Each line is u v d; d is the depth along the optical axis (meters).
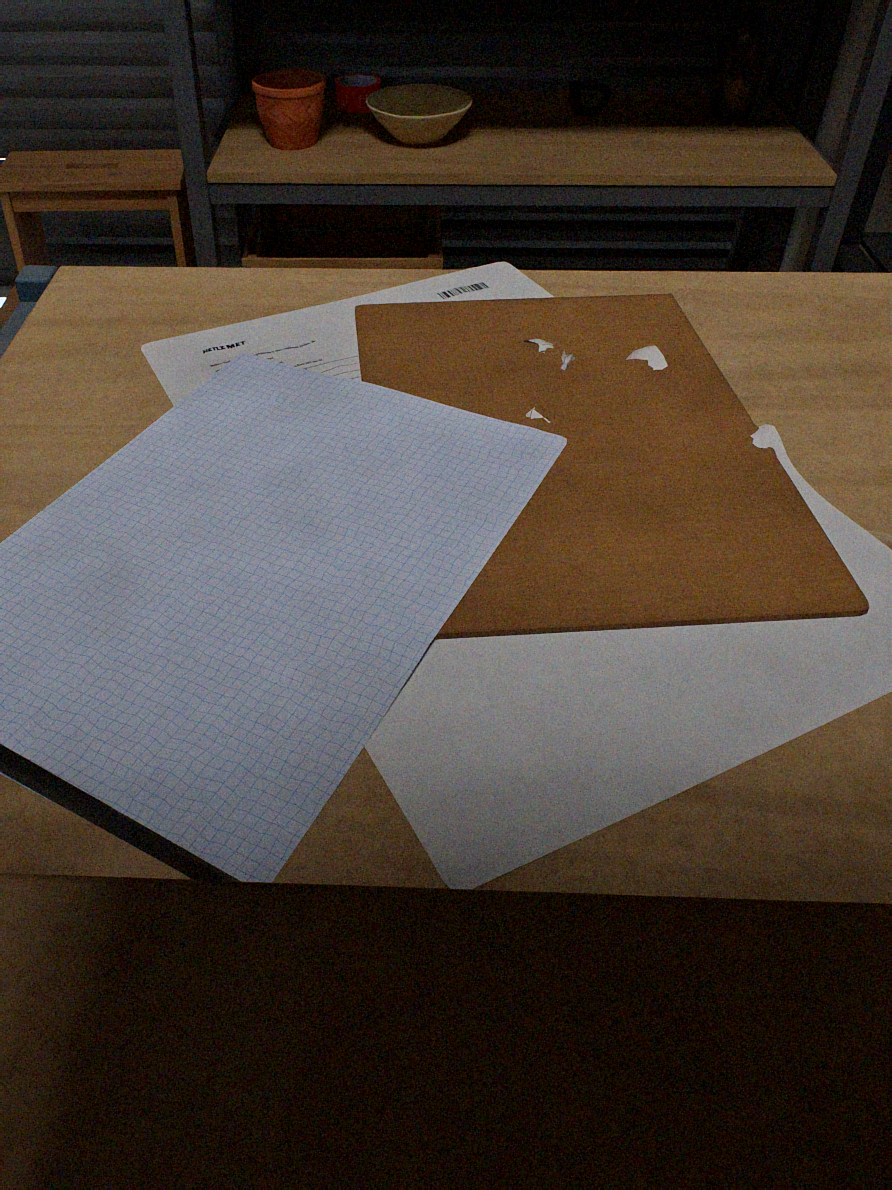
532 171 1.750
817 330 0.614
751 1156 0.130
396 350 0.591
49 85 2.269
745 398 0.555
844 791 0.355
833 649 0.407
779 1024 0.143
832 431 0.530
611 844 0.339
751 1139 0.131
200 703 0.388
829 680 0.394
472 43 2.180
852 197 1.746
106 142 2.348
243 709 0.386
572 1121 0.133
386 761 0.366
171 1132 0.133
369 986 0.148
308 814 0.349
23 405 0.555
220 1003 0.146
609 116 1.976
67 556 0.456
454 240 2.467
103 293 0.660
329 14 2.152
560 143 1.859
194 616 0.425
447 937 0.153
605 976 0.149
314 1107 0.135
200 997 0.147
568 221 2.432
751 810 0.349
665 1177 0.128
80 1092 0.137
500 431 0.524
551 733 0.375
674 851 0.337
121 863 0.335
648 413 0.537
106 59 2.230
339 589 0.434
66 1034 0.143
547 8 2.129
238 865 0.334
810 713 0.382
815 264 1.829
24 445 0.525
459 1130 0.133
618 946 0.152
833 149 2.228
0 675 0.400
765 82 2.211
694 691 0.391
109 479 0.501
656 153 1.814
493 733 0.376
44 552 0.458
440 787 0.357
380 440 0.519
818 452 0.515
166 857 0.167
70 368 0.586
